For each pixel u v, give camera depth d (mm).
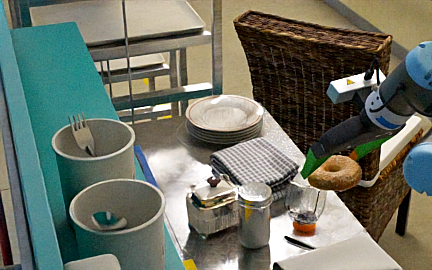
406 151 2602
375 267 1379
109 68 2417
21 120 823
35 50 1653
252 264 1478
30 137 790
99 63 2702
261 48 2241
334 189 1196
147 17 2180
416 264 2766
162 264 936
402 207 2859
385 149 2474
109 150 1114
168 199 1678
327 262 1372
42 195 696
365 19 4663
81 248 898
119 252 874
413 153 877
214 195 1525
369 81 1111
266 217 1478
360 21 4715
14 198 745
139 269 897
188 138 1912
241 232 1504
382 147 2484
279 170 1659
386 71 2168
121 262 882
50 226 654
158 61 2699
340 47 2067
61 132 1066
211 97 1990
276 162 1679
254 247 1507
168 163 1809
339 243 1418
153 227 884
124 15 1957
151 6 2258
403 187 2677
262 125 1903
